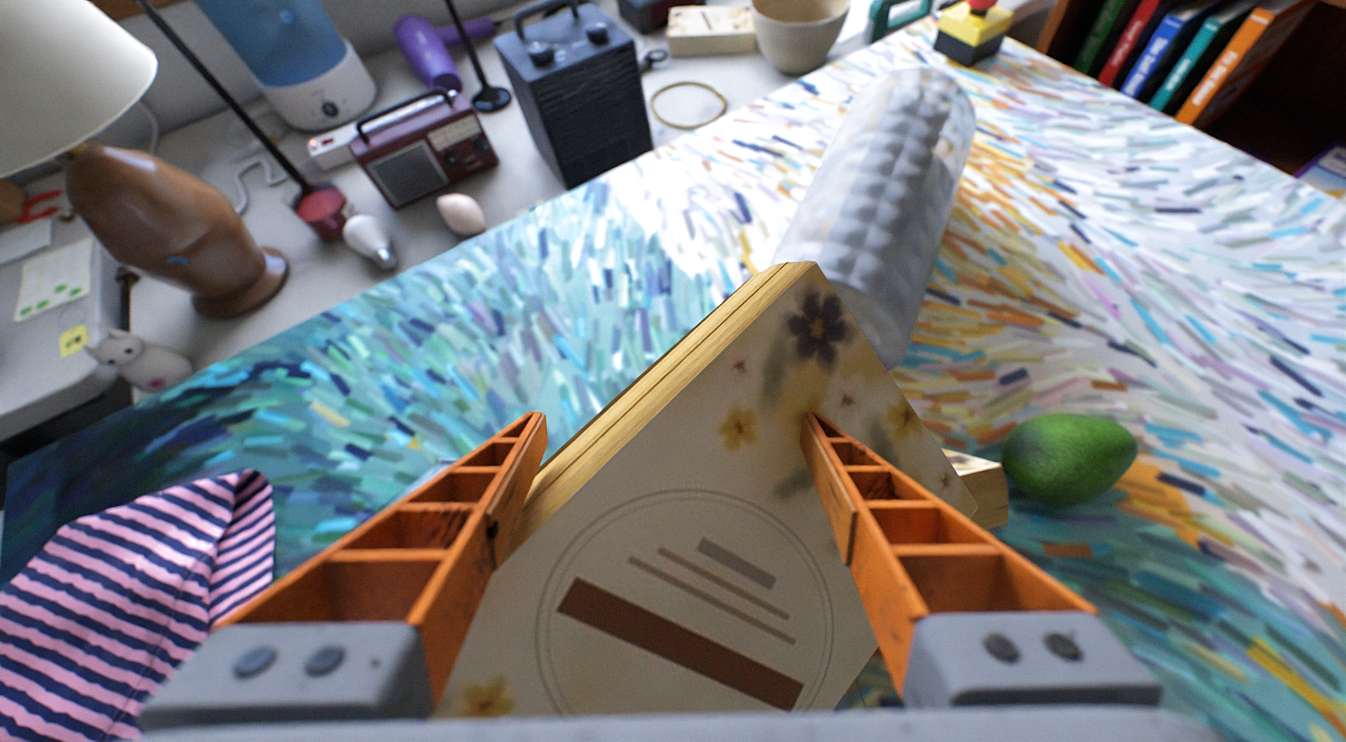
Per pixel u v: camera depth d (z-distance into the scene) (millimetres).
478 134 911
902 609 89
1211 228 582
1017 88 738
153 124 1089
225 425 543
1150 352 509
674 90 1054
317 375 568
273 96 1011
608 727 61
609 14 1235
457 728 61
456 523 108
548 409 525
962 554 98
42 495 516
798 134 720
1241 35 802
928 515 113
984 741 60
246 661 73
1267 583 400
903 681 88
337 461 512
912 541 115
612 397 527
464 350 571
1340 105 921
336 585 95
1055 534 429
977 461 367
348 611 97
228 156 1049
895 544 115
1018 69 760
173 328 819
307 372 571
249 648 75
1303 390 477
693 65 1096
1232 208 595
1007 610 99
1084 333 525
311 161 996
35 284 892
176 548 454
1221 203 600
